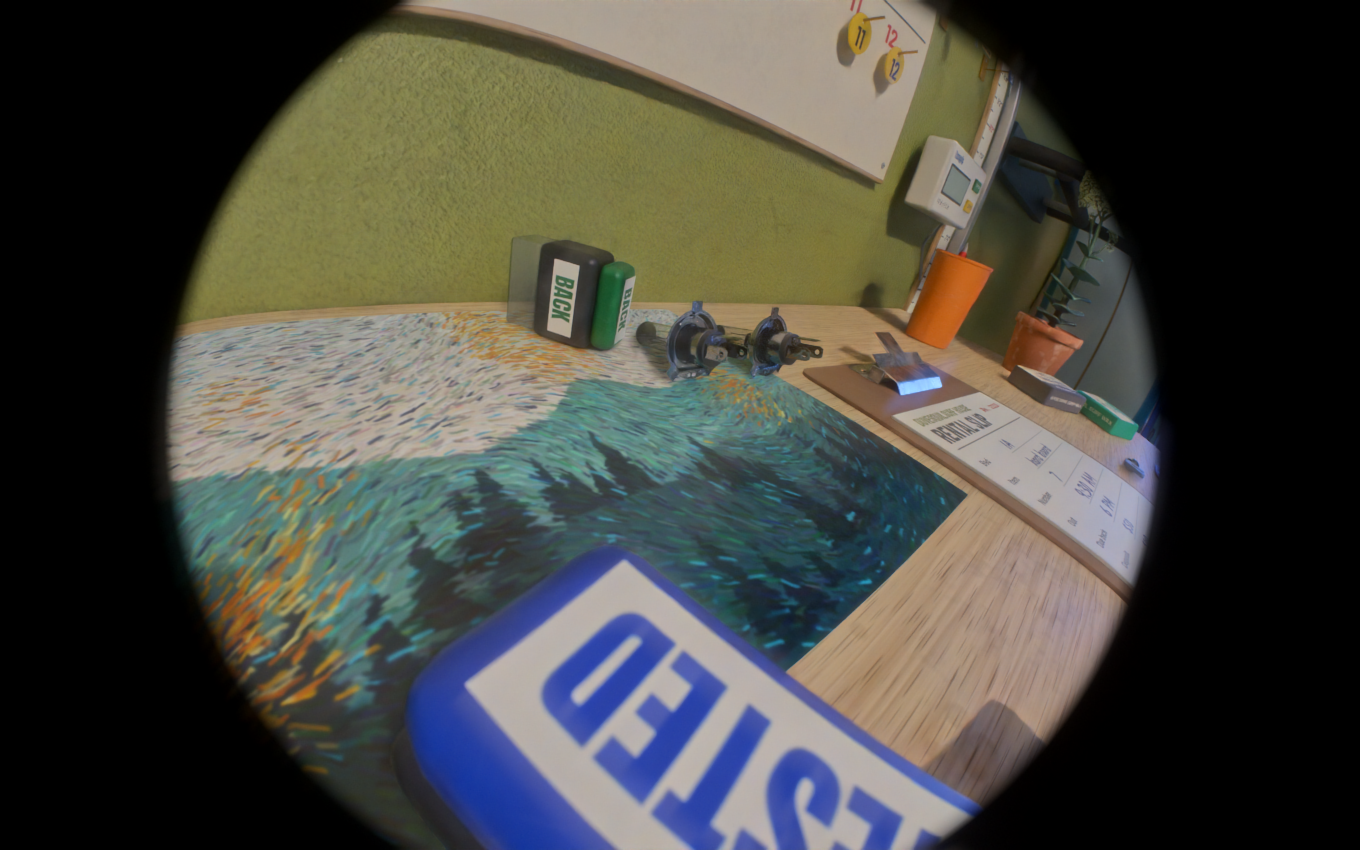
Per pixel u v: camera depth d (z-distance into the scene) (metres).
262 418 0.150
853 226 0.556
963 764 0.101
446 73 0.221
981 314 1.220
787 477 0.202
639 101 0.300
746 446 0.218
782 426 0.247
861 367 0.373
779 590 0.143
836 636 0.132
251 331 0.201
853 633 0.134
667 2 0.256
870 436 0.263
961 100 0.558
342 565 0.111
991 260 1.023
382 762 0.076
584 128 0.289
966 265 0.497
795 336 0.287
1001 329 1.536
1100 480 0.293
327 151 0.206
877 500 0.203
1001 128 0.643
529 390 0.215
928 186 0.530
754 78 0.330
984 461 0.264
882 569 0.162
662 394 0.246
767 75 0.335
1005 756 0.103
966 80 0.539
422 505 0.137
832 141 0.425
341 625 0.098
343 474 0.139
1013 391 0.473
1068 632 0.151
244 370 0.172
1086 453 0.355
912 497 0.213
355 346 0.213
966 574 0.171
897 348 0.383
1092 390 1.238
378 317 0.247
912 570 0.167
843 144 0.437
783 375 0.321
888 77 0.400
